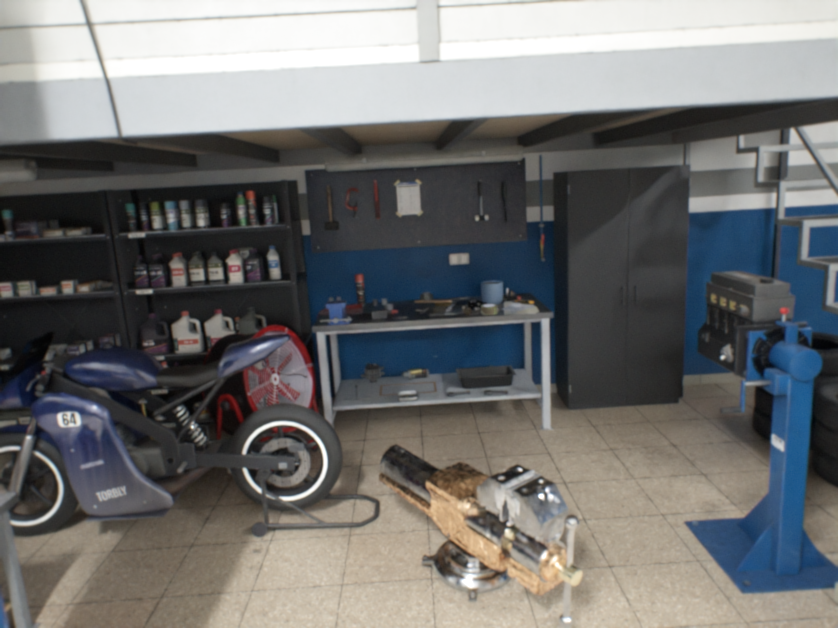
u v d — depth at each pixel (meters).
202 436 3.407
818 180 3.499
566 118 3.221
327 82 1.682
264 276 4.679
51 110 1.677
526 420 4.551
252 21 1.657
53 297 4.351
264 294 4.840
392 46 1.669
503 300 4.575
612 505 3.332
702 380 5.094
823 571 2.689
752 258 4.914
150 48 1.664
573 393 4.624
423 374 4.850
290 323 4.893
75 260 4.745
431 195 4.723
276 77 1.676
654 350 4.574
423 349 4.987
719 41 1.691
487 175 4.705
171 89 1.675
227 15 1.653
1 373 4.891
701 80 1.710
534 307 4.345
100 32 1.652
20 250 4.718
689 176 4.324
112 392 3.396
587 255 4.416
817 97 1.730
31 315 4.821
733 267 4.924
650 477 3.611
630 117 2.380
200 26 1.656
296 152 4.581
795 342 2.544
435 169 4.685
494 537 2.580
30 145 2.545
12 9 1.635
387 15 1.664
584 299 4.481
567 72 1.695
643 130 3.765
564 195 4.415
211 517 3.443
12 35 1.648
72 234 4.291
